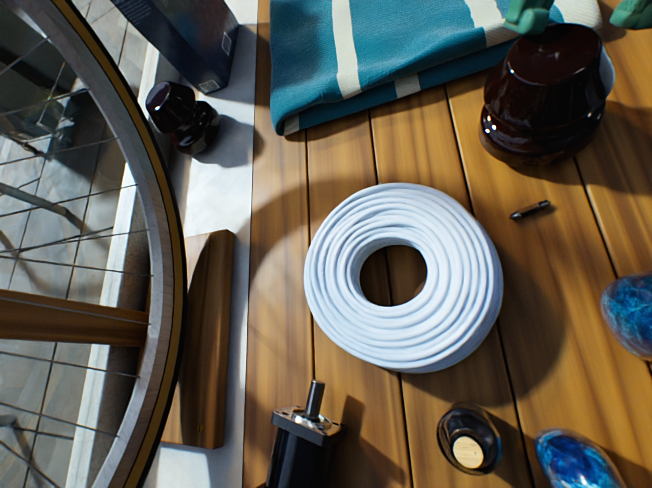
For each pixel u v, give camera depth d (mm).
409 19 419
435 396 301
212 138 536
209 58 545
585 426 250
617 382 249
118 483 318
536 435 239
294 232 426
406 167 381
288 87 459
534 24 243
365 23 453
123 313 425
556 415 259
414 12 420
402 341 277
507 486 260
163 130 506
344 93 412
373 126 419
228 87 586
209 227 503
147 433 352
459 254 275
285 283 410
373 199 328
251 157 506
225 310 426
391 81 404
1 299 314
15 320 321
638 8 243
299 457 287
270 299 413
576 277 279
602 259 275
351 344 296
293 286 403
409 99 406
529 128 266
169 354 395
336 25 474
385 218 318
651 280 202
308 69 477
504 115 274
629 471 233
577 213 292
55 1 341
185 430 392
